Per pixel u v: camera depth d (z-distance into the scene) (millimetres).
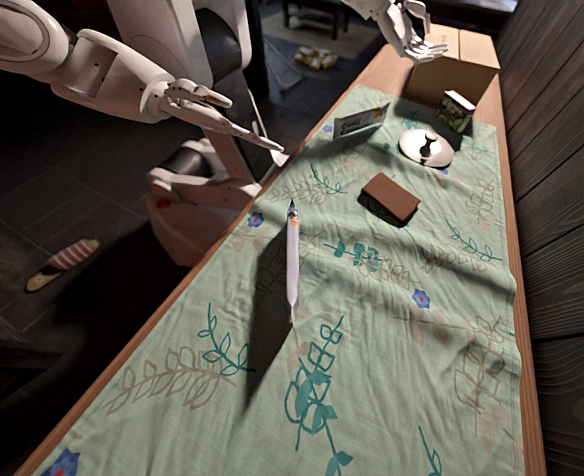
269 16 3509
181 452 218
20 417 723
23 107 1658
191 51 418
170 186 839
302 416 241
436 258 361
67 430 221
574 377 248
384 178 452
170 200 861
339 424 240
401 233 383
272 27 3212
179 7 371
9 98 1707
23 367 727
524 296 346
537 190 422
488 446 240
